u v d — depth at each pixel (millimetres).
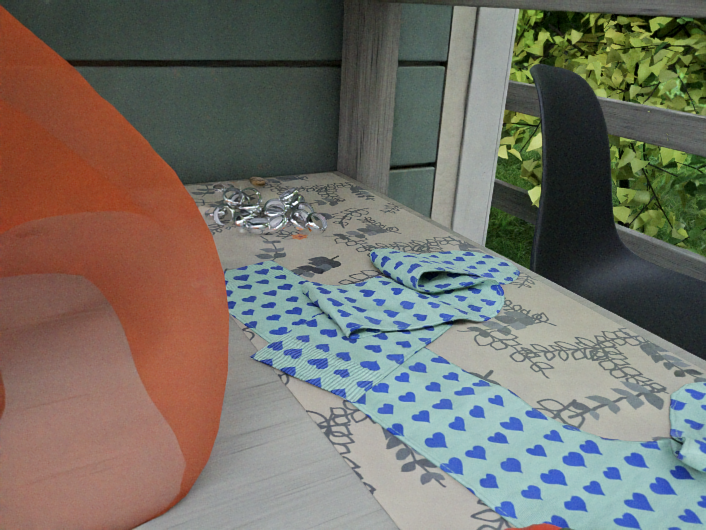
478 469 288
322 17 730
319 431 313
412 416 321
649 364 387
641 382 368
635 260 1197
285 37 717
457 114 876
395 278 469
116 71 646
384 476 284
